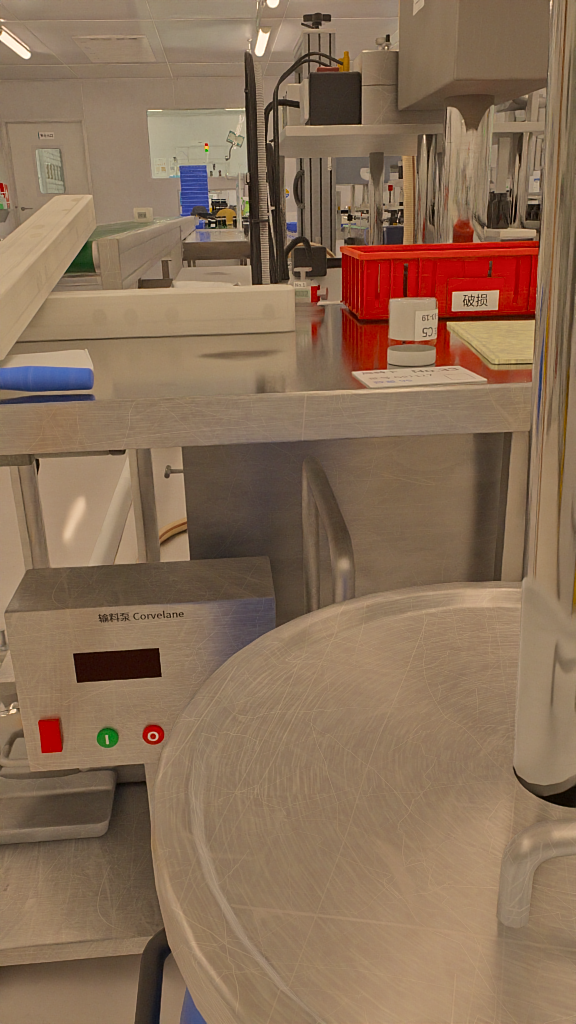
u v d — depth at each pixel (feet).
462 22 3.402
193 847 1.032
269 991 0.840
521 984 0.872
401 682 1.428
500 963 0.897
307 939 0.932
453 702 1.367
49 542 8.062
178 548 7.842
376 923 0.950
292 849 1.063
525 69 3.487
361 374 2.306
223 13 22.609
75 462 10.620
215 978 0.860
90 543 8.012
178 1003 3.346
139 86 33.408
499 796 1.148
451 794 1.155
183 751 1.215
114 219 35.151
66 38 25.342
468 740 1.270
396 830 1.091
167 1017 3.289
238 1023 0.820
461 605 1.690
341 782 1.184
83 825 3.611
